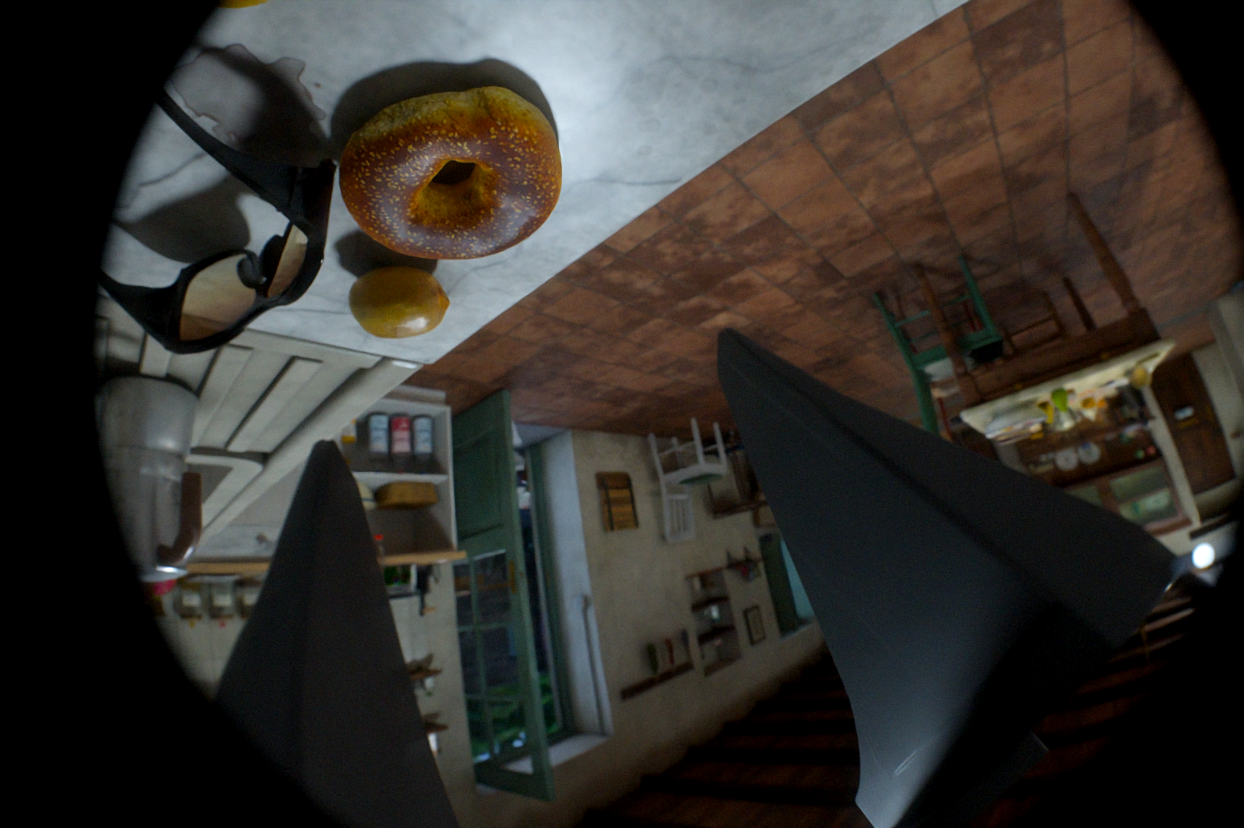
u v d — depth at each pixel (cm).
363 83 18.7
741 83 22.8
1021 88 139.9
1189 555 384.1
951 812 7.1
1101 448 466.1
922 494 6.6
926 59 126.0
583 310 216.3
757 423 9.7
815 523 9.0
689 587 452.4
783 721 350.8
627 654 337.4
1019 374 202.3
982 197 192.7
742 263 206.8
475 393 277.8
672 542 419.5
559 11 18.0
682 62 21.2
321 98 18.8
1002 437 250.7
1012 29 119.2
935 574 6.7
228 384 39.5
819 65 22.5
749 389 9.6
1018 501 6.3
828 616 9.5
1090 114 154.2
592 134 23.9
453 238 24.4
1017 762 7.6
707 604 432.2
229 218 23.0
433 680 235.0
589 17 18.5
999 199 196.1
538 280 34.4
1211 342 642.7
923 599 7.0
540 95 21.3
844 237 202.6
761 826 221.9
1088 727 205.1
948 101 141.6
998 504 6.3
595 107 22.5
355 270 29.3
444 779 216.9
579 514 355.4
